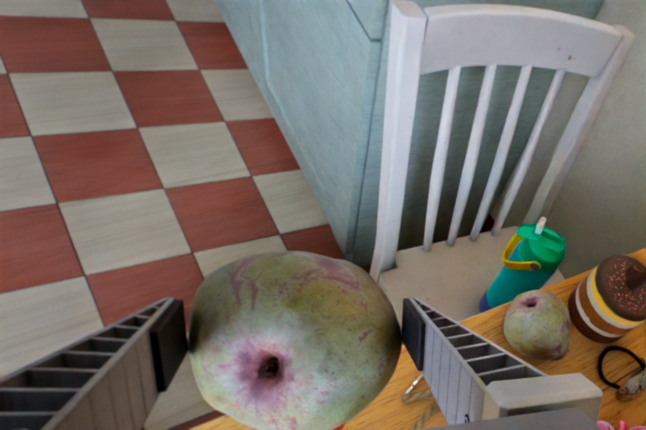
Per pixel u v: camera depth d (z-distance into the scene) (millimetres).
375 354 163
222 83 1334
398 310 767
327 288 158
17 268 942
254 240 1176
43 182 1029
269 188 1255
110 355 104
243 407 150
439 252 853
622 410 519
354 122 831
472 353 139
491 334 489
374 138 856
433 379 152
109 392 98
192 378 990
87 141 1107
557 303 456
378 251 756
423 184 1074
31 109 1084
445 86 834
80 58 1187
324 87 891
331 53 809
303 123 1075
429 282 816
